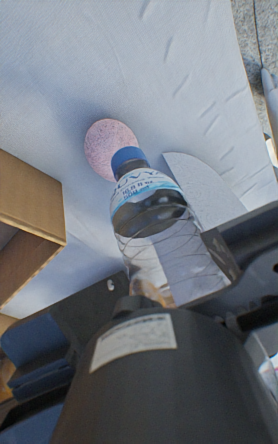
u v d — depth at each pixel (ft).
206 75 0.998
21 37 0.804
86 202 1.260
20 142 1.002
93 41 0.846
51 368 0.364
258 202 1.555
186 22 0.874
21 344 0.388
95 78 0.916
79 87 0.923
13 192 0.882
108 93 0.958
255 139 1.247
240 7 3.125
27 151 1.031
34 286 1.588
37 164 1.075
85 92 0.938
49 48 0.833
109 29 0.836
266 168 1.388
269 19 3.284
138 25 0.847
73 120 0.992
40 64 0.854
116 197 0.668
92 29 0.827
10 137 0.981
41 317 0.372
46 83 0.892
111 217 0.680
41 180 1.049
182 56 0.935
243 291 0.286
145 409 0.168
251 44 3.394
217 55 0.961
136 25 0.846
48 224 0.903
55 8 0.781
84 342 0.409
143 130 1.084
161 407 0.168
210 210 0.937
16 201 0.864
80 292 0.446
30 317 0.385
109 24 0.829
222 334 0.250
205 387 0.184
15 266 1.104
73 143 1.051
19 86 0.881
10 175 0.930
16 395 0.379
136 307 0.278
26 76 0.867
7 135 0.974
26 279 0.985
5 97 0.892
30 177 1.008
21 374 0.377
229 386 0.193
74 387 0.227
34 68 0.857
